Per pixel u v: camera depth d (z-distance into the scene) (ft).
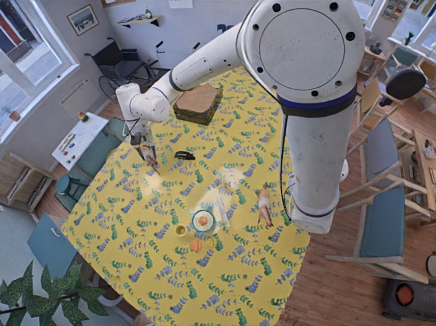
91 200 2.814
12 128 4.118
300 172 1.164
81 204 2.782
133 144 2.149
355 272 3.812
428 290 2.106
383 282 3.478
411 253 3.679
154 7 4.782
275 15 0.407
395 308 2.576
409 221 4.206
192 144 3.263
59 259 3.307
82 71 6.082
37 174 5.595
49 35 4.291
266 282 2.052
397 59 6.310
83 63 5.949
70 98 5.936
